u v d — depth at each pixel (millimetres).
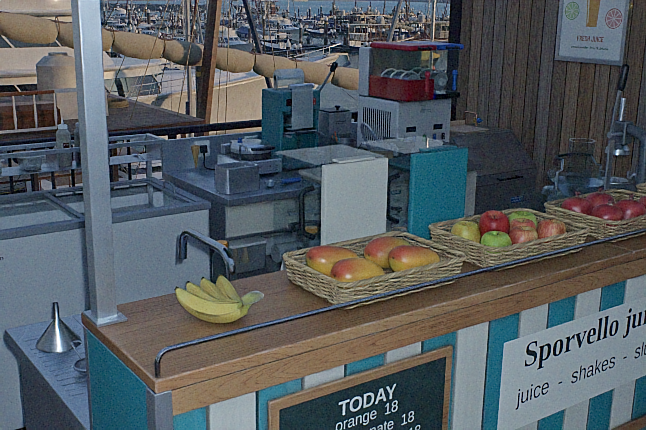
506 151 4946
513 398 1923
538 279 1859
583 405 2104
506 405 1913
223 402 1437
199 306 1566
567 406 2061
